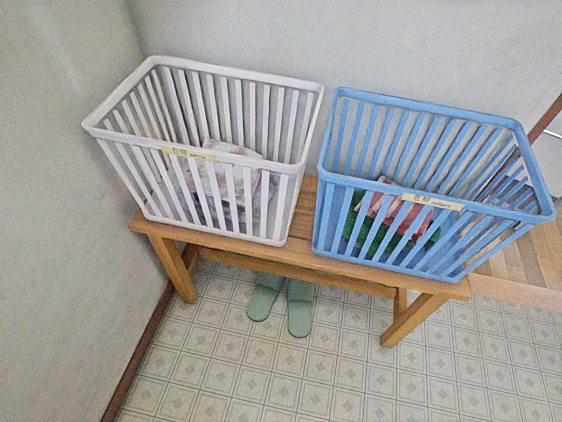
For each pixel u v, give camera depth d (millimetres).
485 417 883
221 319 989
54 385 576
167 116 687
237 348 942
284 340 967
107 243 644
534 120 583
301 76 604
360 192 701
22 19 382
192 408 841
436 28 497
